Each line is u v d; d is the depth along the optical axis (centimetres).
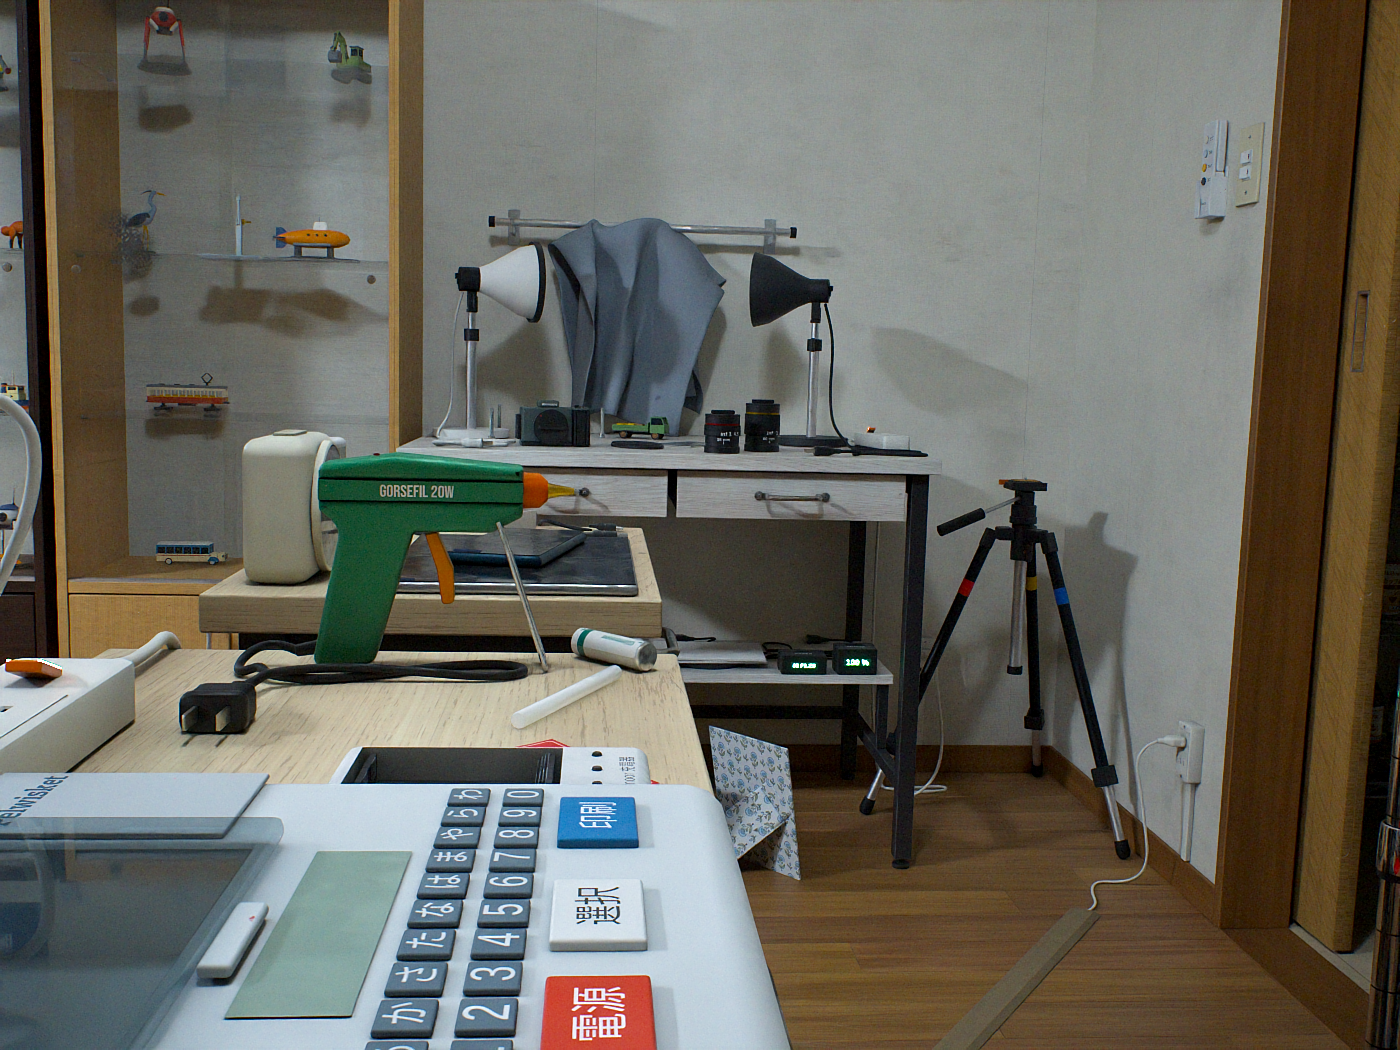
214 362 273.2
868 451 238.8
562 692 60.1
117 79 265.0
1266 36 209.1
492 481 65.9
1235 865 216.8
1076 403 288.8
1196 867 228.0
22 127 234.0
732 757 237.4
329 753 52.5
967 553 293.3
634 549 111.1
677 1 274.0
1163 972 201.6
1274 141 204.2
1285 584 211.6
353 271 273.3
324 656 65.4
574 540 104.4
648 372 276.3
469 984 23.2
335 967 23.9
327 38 267.4
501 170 275.2
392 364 244.2
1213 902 219.6
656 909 26.9
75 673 53.3
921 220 283.6
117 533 269.6
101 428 259.8
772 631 291.8
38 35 236.7
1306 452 209.3
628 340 271.2
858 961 202.4
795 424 286.6
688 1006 22.9
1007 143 283.1
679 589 288.9
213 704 54.5
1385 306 198.1
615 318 272.1
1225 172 221.4
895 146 281.2
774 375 285.0
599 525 121.6
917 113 280.8
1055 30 281.1
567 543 102.2
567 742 54.9
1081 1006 190.1
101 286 239.0
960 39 279.7
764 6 275.6
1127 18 264.6
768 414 235.6
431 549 66.3
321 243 252.6
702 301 270.0
